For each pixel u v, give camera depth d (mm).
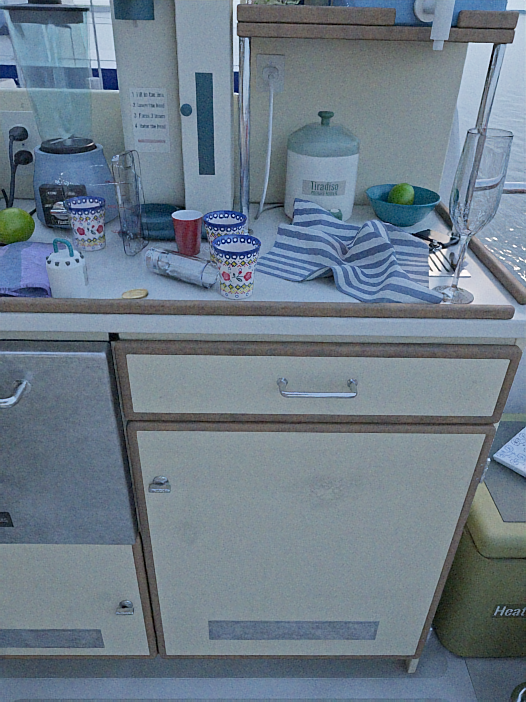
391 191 1007
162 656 1102
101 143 1014
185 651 1097
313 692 1152
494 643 1174
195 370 723
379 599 1008
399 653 1110
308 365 721
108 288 745
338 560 944
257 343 710
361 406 759
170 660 1199
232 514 877
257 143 1017
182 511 872
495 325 696
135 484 835
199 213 837
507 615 1112
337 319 690
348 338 718
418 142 1019
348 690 1157
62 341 709
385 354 710
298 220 936
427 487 848
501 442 1205
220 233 771
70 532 862
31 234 860
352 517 884
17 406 723
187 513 874
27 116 983
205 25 770
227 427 775
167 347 701
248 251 681
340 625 1049
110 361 707
